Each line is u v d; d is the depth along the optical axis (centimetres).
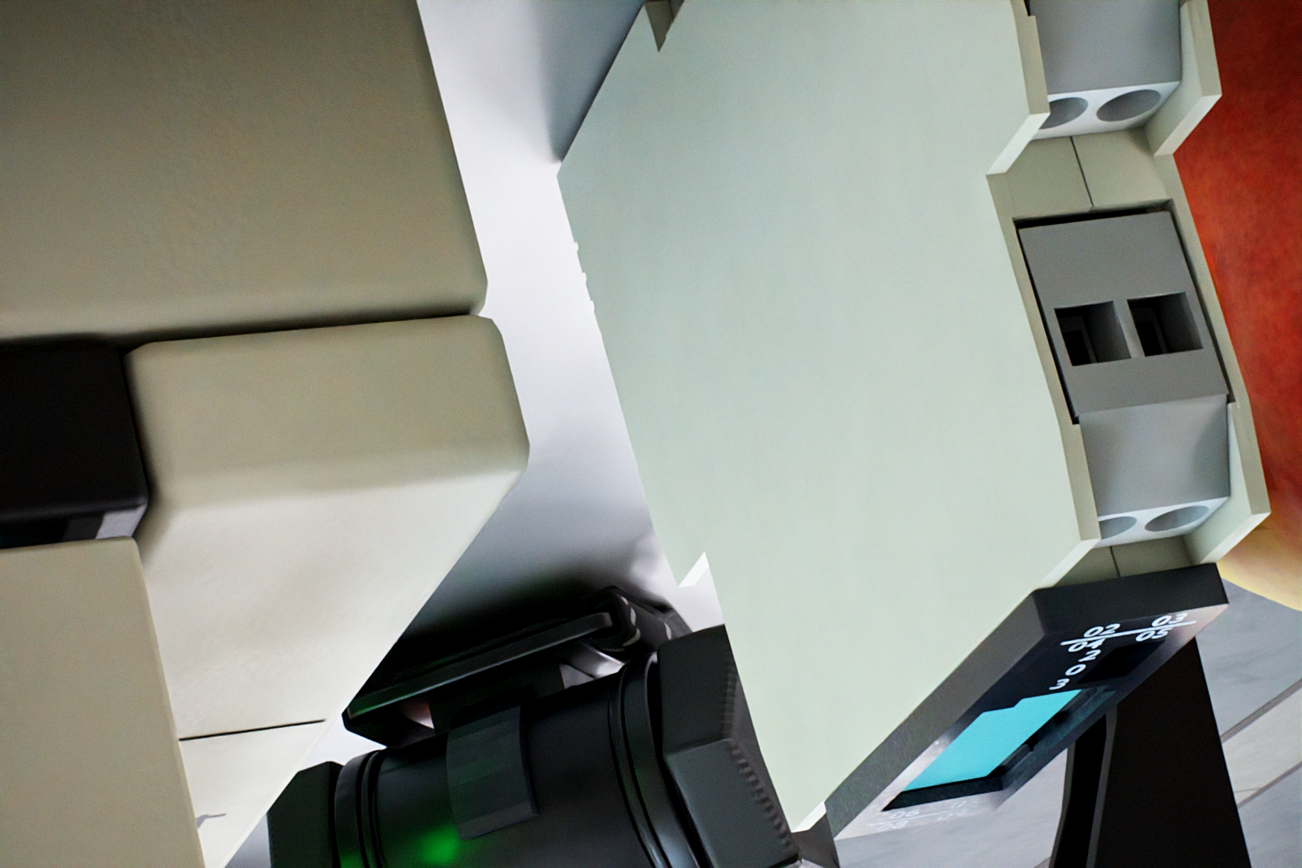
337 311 30.7
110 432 29.4
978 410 30.2
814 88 32.6
